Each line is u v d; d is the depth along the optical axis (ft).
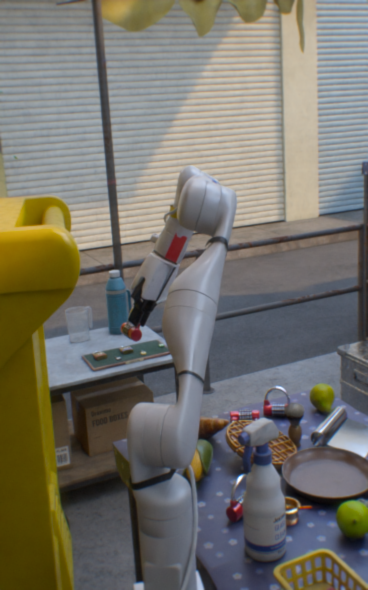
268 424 3.810
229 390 12.913
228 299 19.351
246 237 26.397
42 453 5.355
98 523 8.899
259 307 13.059
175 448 3.191
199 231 3.987
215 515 4.394
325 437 5.113
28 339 5.124
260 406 5.983
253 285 20.736
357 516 3.957
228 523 4.298
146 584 3.430
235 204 3.941
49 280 4.948
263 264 23.526
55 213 6.575
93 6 10.264
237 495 4.608
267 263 23.639
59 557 6.507
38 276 4.924
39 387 6.826
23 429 5.275
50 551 5.563
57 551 6.319
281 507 3.861
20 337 5.047
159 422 3.238
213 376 13.684
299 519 4.288
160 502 3.304
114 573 7.886
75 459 9.662
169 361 9.319
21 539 5.481
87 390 10.192
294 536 4.120
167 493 3.342
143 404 3.370
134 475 3.299
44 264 4.914
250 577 3.782
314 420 5.641
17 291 4.915
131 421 3.286
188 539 3.416
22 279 4.903
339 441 5.167
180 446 3.197
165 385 13.393
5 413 5.214
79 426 10.003
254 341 15.619
